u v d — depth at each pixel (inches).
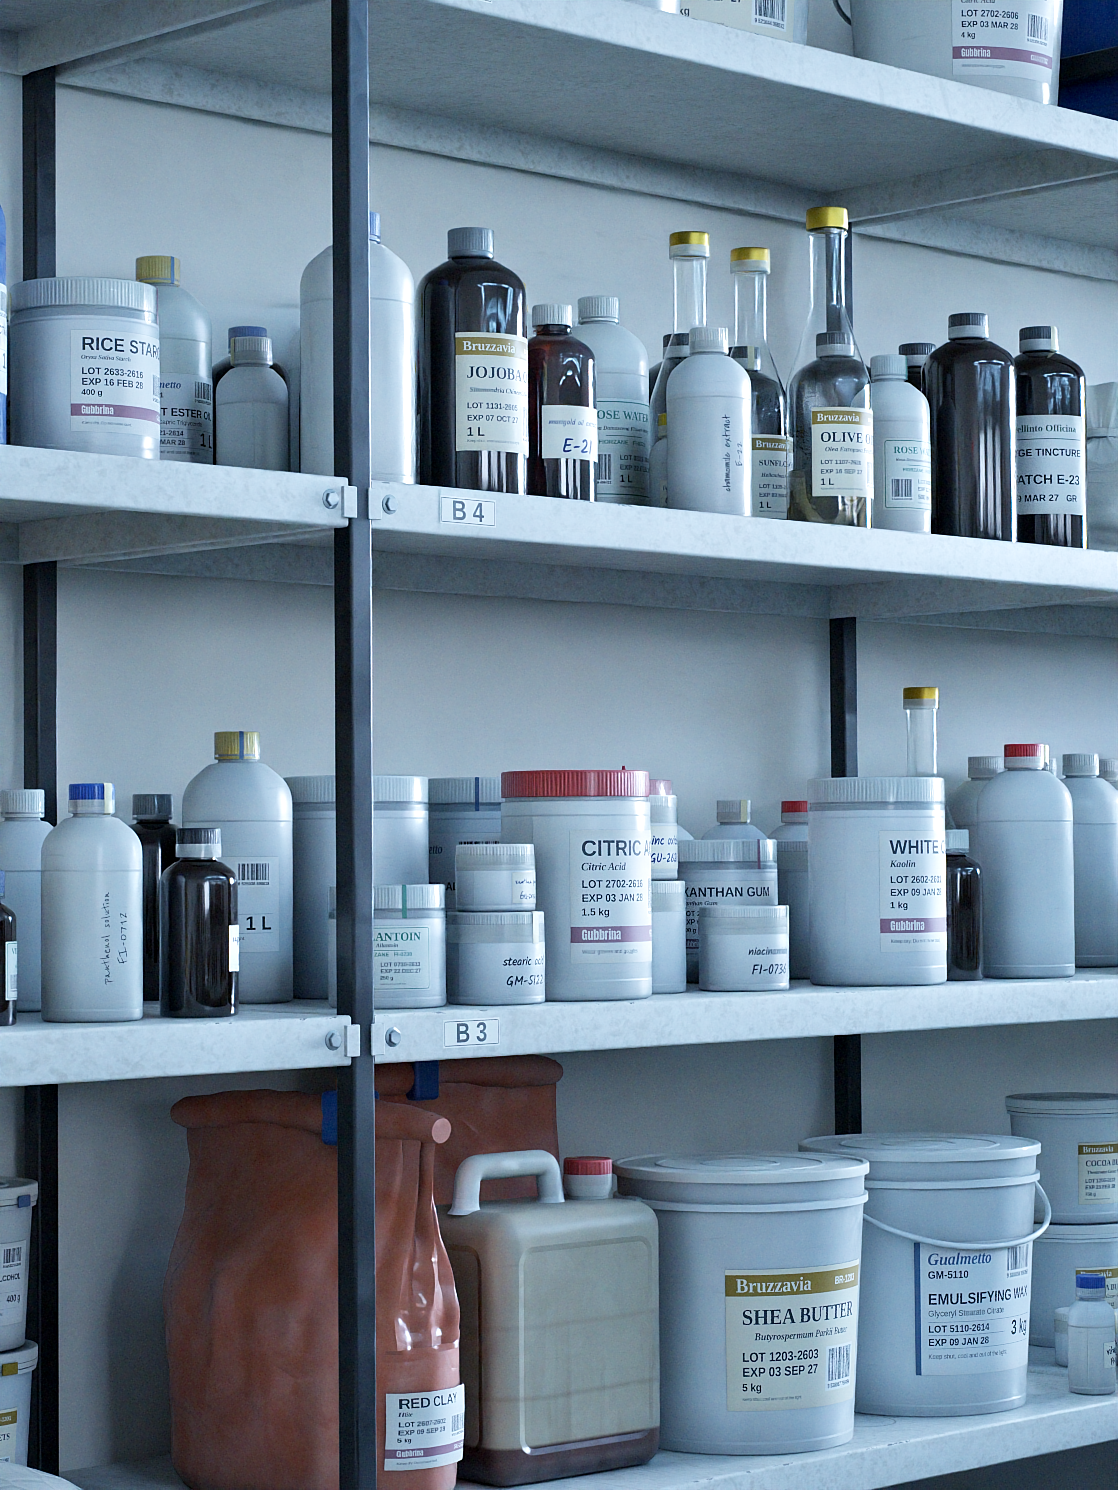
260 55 117.70
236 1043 98.53
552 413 112.18
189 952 100.48
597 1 110.27
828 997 116.62
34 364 97.98
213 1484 108.62
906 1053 146.63
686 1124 136.96
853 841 121.57
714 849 125.50
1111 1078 156.74
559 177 133.62
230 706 121.29
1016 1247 124.98
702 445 117.06
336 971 102.20
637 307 136.46
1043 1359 137.69
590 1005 108.65
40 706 113.53
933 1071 147.85
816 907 122.78
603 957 110.32
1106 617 155.36
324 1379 105.60
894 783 121.45
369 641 102.47
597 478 121.90
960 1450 120.79
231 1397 107.66
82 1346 115.92
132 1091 117.73
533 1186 122.67
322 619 124.41
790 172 138.43
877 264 146.93
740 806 134.19
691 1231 116.16
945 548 121.78
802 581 139.76
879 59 129.07
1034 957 127.82
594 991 110.21
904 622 145.40
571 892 110.25
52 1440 112.94
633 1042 109.93
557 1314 111.11
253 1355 106.90
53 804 113.77
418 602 127.73
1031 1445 123.60
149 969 113.17
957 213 147.49
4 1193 105.87
